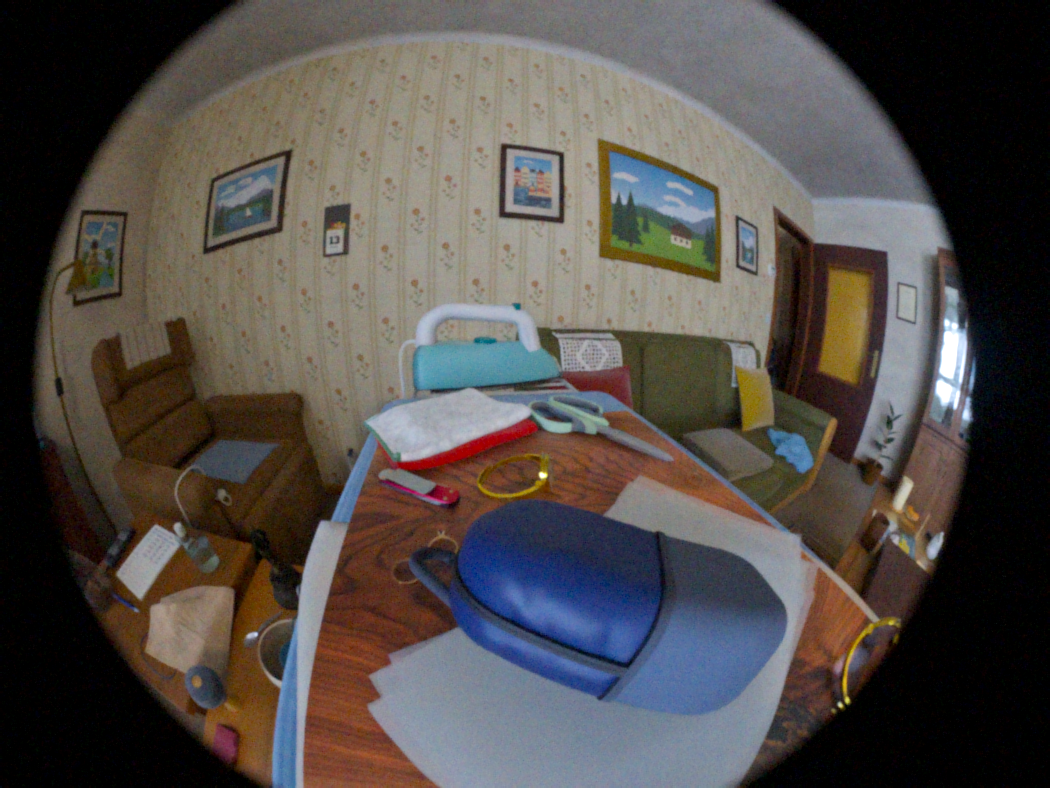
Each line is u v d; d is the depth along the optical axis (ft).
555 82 2.984
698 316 4.817
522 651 0.188
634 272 4.316
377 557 0.480
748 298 4.958
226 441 3.050
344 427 4.244
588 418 1.091
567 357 3.800
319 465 4.357
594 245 4.067
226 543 1.161
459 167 3.357
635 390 4.075
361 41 1.971
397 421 1.001
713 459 3.139
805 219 4.635
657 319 4.663
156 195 1.809
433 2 1.406
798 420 3.849
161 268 2.468
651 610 0.167
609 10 1.414
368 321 3.835
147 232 2.012
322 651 0.257
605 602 0.183
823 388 5.333
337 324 3.750
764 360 5.663
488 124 3.169
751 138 3.501
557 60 2.787
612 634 0.165
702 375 4.306
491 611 0.211
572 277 4.175
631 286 4.385
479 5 1.584
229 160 2.307
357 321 3.801
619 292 4.382
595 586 0.197
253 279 3.204
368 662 0.264
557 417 1.162
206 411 3.094
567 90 3.067
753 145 3.677
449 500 0.644
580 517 0.358
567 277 4.162
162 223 2.149
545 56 2.734
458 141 3.204
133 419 1.474
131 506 1.143
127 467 1.108
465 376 1.561
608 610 0.177
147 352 1.787
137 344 1.587
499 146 3.329
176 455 2.173
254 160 2.497
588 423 1.043
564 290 4.219
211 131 1.844
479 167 3.404
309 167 2.856
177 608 0.485
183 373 2.595
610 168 3.641
